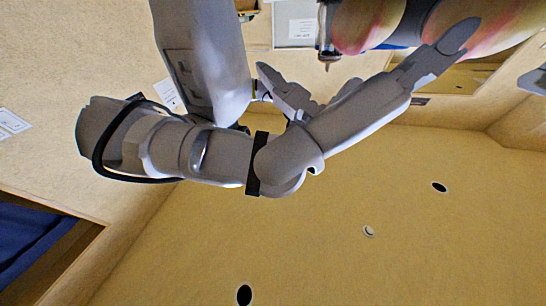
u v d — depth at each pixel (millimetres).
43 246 972
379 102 105
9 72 707
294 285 1105
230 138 124
